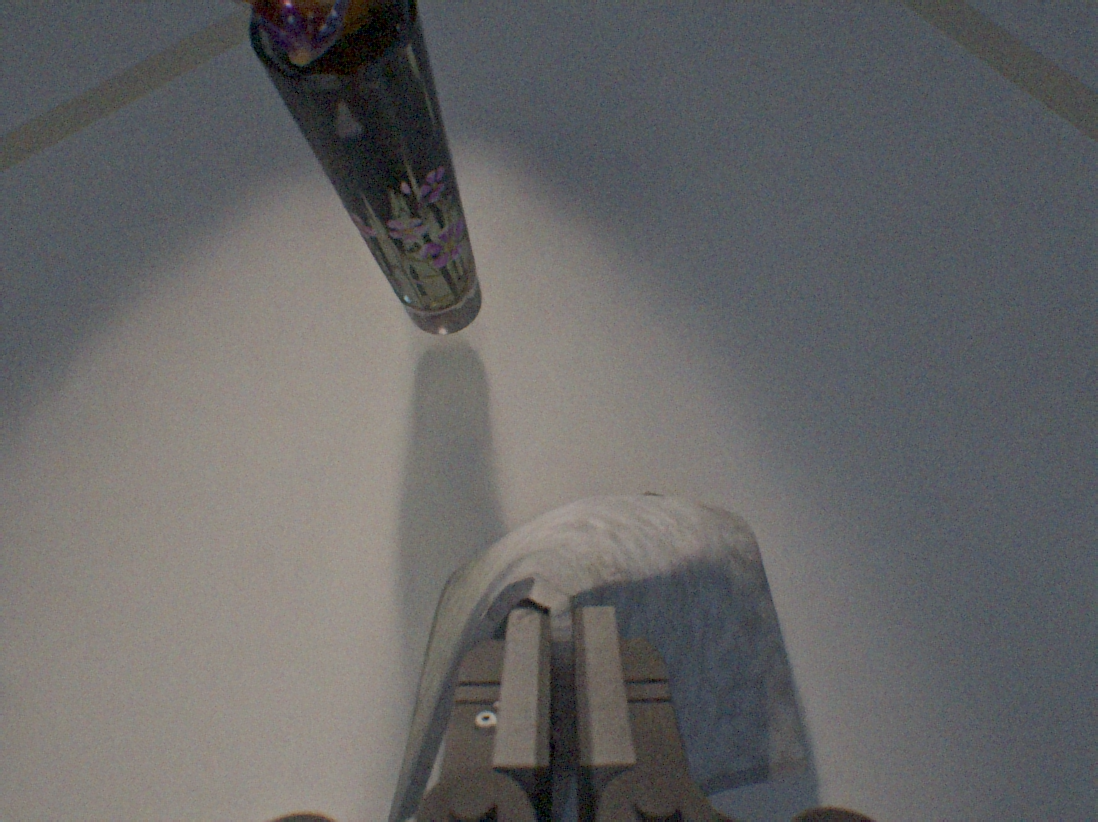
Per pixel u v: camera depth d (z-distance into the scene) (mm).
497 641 115
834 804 234
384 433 295
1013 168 325
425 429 294
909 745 239
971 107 340
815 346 298
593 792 86
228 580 276
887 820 232
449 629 212
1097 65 345
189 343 318
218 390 308
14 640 272
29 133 373
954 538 264
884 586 259
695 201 329
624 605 151
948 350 293
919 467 275
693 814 76
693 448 284
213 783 249
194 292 328
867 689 247
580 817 87
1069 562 258
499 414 295
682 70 361
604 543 155
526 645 107
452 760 91
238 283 328
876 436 281
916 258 311
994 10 363
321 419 299
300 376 308
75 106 378
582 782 85
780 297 307
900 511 269
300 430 298
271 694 259
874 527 268
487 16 384
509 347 307
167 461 296
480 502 281
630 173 338
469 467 287
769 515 272
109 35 398
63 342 322
